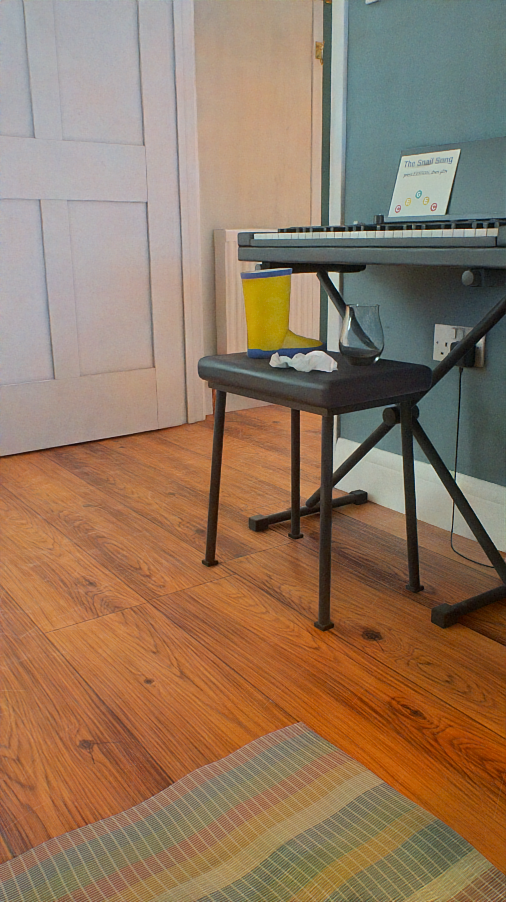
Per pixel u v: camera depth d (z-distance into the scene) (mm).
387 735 1102
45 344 2559
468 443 1799
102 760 1055
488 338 1703
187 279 2852
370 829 921
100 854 885
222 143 2937
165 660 1305
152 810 951
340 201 2002
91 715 1155
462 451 1818
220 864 871
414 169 1709
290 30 3000
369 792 978
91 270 2601
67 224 2504
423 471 1914
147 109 2586
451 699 1186
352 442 2129
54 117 2407
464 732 1107
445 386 1828
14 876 854
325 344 1560
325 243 1542
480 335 1436
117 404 2752
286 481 2265
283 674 1259
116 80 2515
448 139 1704
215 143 2920
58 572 1657
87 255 2582
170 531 1884
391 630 1397
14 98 2337
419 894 829
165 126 2638
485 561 1690
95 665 1292
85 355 2653
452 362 1500
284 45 2999
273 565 1681
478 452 1779
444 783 1003
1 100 2316
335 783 996
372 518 1958
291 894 830
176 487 2220
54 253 2499
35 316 2518
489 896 822
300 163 3161
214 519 1652
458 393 1799
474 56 1614
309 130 3151
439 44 1682
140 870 864
